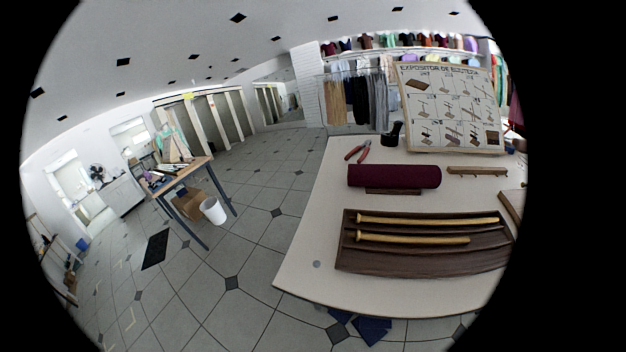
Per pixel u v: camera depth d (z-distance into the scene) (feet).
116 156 6.938
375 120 5.947
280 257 2.994
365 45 7.060
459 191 0.419
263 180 6.622
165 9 2.062
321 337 1.219
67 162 6.020
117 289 1.955
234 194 6.156
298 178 5.975
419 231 0.392
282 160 8.111
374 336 0.892
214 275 2.789
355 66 8.934
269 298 2.124
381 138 1.232
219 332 1.490
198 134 10.843
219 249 3.564
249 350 1.168
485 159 0.397
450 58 3.492
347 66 8.529
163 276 2.740
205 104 12.194
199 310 1.923
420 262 0.299
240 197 5.821
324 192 0.912
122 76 3.973
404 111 0.949
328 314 1.568
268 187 5.973
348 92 5.808
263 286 2.396
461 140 0.604
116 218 6.715
